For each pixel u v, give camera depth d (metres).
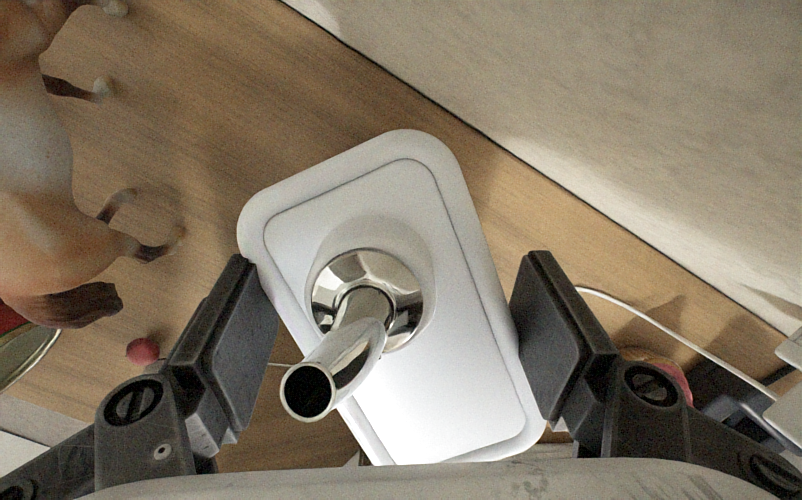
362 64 0.234
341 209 0.094
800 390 0.173
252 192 0.262
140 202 0.262
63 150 0.162
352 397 0.116
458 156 0.256
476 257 0.097
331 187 0.091
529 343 0.100
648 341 0.318
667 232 0.197
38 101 0.155
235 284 0.087
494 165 0.259
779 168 0.068
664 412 0.064
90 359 0.310
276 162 0.255
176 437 0.059
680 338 0.268
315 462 0.228
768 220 0.095
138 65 0.231
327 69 0.234
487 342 0.109
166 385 0.067
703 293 0.302
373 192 0.092
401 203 0.093
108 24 0.222
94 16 0.221
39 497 0.056
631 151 0.108
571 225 0.277
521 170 0.261
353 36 0.197
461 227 0.094
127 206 0.263
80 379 0.317
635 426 0.062
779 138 0.059
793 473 0.060
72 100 0.237
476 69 0.122
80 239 0.172
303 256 0.098
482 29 0.088
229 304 0.083
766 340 0.321
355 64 0.234
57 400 0.325
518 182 0.264
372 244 0.076
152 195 0.261
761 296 0.213
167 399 0.064
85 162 0.251
